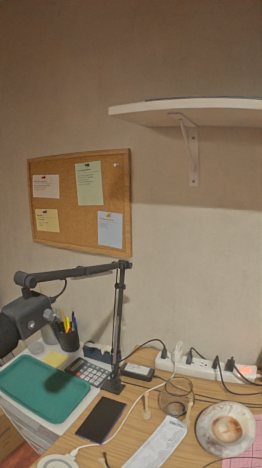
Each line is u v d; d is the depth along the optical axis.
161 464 0.334
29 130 0.776
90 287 0.817
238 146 0.534
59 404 0.572
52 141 0.744
